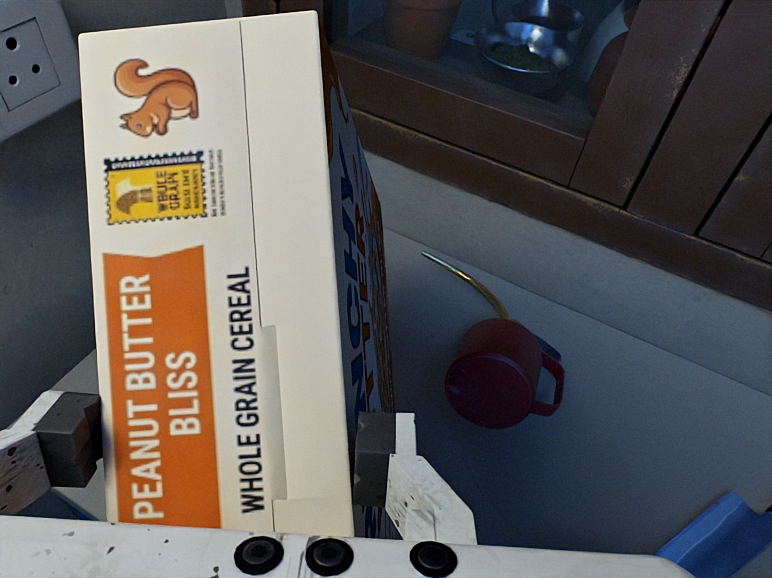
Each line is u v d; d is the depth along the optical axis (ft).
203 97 0.487
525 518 1.613
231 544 0.332
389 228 2.344
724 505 1.647
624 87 1.507
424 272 2.197
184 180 0.486
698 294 1.828
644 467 1.736
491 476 1.686
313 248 0.481
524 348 1.661
